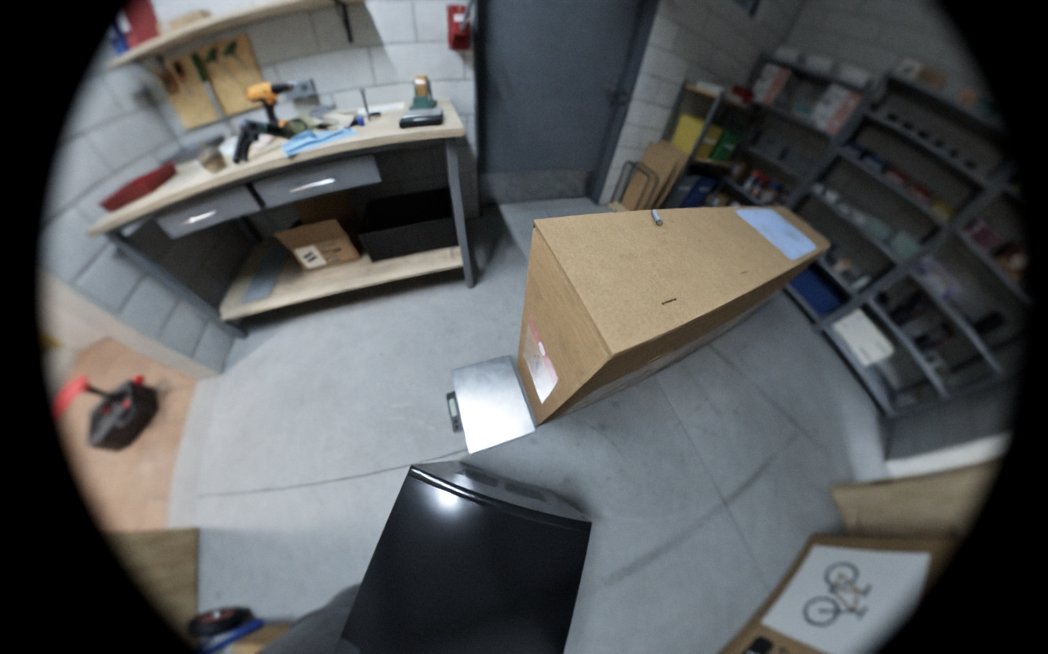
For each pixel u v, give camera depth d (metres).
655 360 0.589
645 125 1.655
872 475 0.691
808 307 1.495
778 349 1.312
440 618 0.223
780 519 0.647
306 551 0.468
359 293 1.247
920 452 0.536
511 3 0.899
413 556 0.285
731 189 2.293
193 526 0.345
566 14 1.009
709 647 0.356
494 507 0.365
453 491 0.373
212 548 0.333
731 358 1.236
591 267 0.384
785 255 0.540
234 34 0.437
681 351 0.763
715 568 0.557
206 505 0.417
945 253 0.630
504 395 0.972
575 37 1.131
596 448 0.889
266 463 0.614
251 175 0.493
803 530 0.593
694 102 1.580
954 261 0.578
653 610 0.478
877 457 0.756
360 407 0.864
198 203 0.437
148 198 0.331
